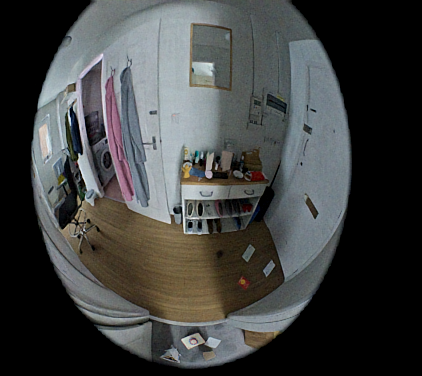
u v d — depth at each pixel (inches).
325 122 9.78
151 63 24.78
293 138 32.06
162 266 36.18
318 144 15.63
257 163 39.53
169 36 25.04
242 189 35.40
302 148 26.10
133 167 35.21
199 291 28.14
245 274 30.95
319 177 15.06
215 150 43.67
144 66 25.27
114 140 33.63
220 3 16.34
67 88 17.40
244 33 22.17
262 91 31.88
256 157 40.28
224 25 21.96
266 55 24.47
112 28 17.28
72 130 31.92
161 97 35.25
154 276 31.73
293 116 30.22
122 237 42.92
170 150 44.09
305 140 23.77
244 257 37.84
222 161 39.39
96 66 42.74
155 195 47.24
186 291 28.12
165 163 46.69
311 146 20.11
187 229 48.90
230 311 18.72
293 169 32.18
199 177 35.34
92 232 36.90
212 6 17.77
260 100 31.66
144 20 19.96
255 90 31.35
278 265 27.38
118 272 27.42
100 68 50.80
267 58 24.99
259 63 26.97
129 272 29.73
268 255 34.48
